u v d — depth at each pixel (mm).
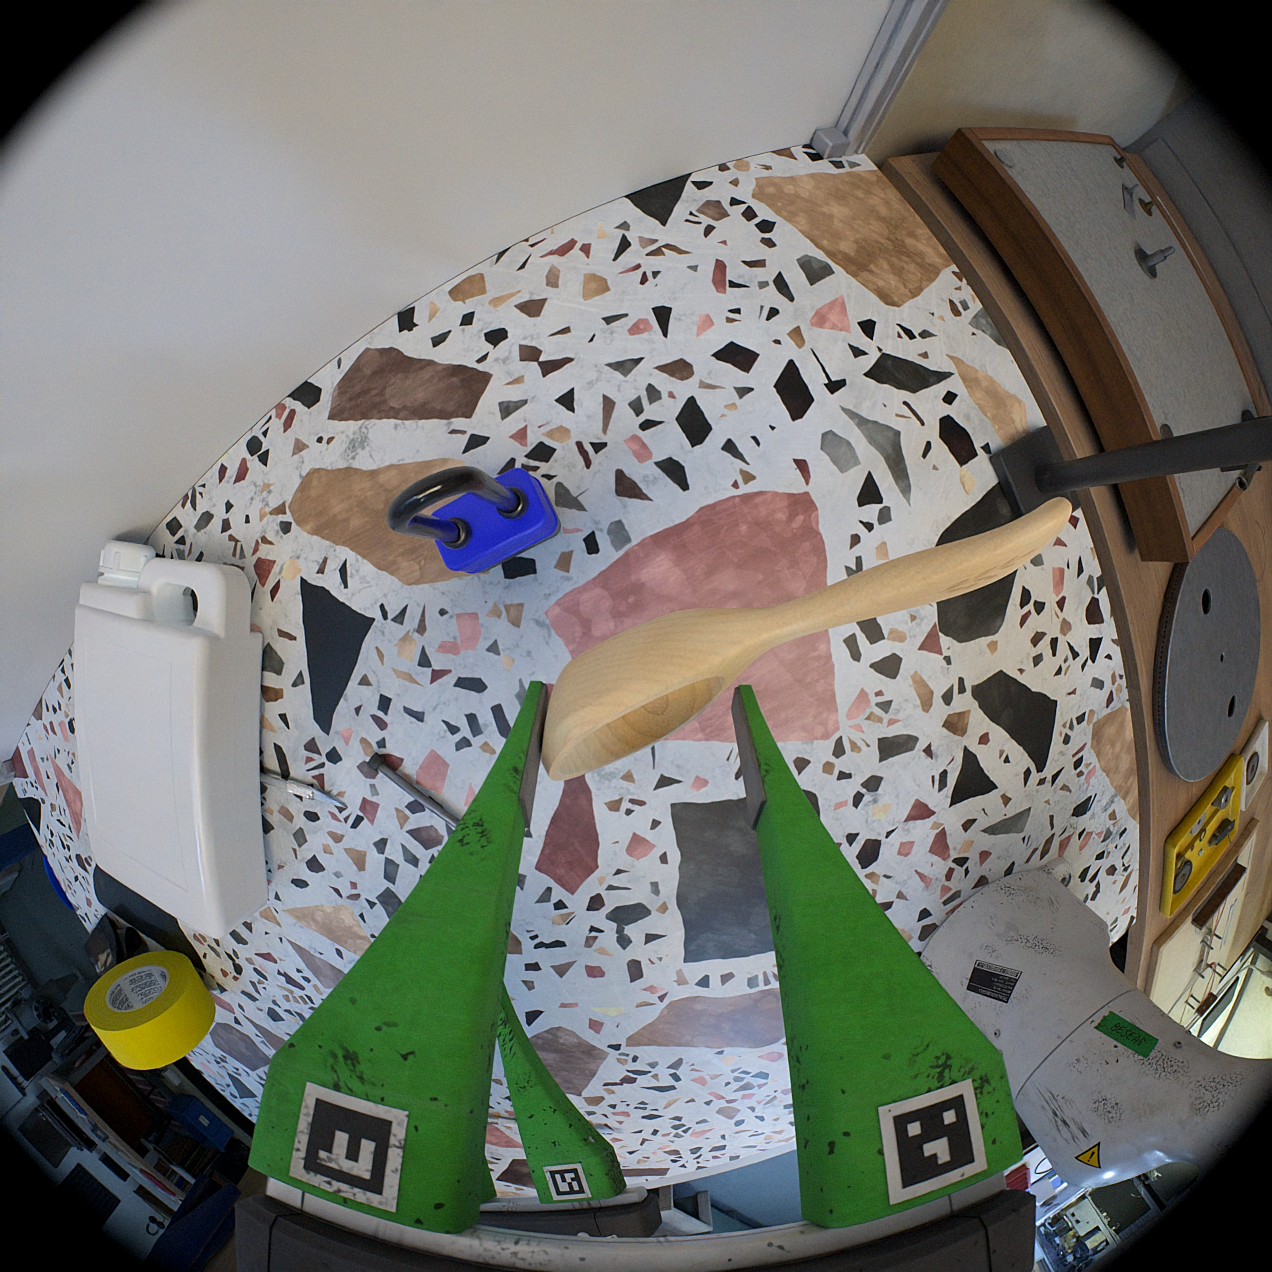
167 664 215
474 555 224
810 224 245
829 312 252
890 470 262
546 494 255
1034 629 269
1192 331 219
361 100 104
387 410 263
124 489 213
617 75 143
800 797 106
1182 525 238
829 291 250
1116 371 237
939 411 257
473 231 221
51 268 68
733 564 269
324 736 285
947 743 278
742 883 289
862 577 106
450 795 287
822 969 72
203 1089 1477
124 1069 1569
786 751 280
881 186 238
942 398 255
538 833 288
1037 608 267
